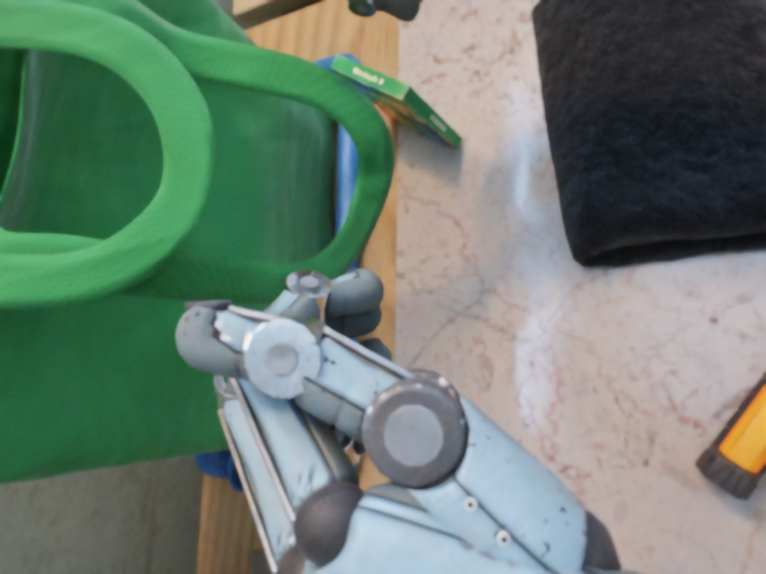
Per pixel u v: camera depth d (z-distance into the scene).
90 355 0.300
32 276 0.220
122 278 0.228
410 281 0.466
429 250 0.462
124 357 0.316
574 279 0.402
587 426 0.383
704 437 0.350
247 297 0.277
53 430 0.270
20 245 0.225
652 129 0.361
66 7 0.231
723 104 0.343
